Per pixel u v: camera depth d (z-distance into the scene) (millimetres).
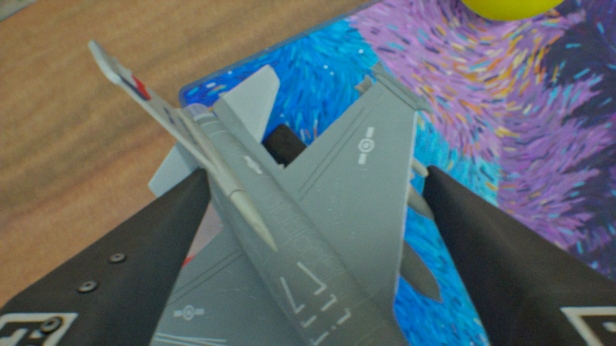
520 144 209
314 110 214
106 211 229
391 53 209
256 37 216
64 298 64
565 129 207
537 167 209
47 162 229
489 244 80
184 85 220
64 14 221
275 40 215
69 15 221
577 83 205
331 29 210
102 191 228
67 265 74
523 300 66
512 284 70
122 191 227
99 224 230
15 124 228
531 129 208
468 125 210
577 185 209
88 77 223
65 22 221
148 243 82
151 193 227
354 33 209
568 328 57
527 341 65
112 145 226
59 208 231
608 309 60
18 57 224
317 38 210
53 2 221
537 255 74
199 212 116
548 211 211
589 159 208
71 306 63
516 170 210
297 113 214
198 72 219
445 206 105
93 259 75
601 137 206
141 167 226
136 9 218
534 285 66
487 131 209
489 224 86
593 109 205
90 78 223
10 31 224
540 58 205
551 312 61
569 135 207
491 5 169
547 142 208
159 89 221
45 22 222
